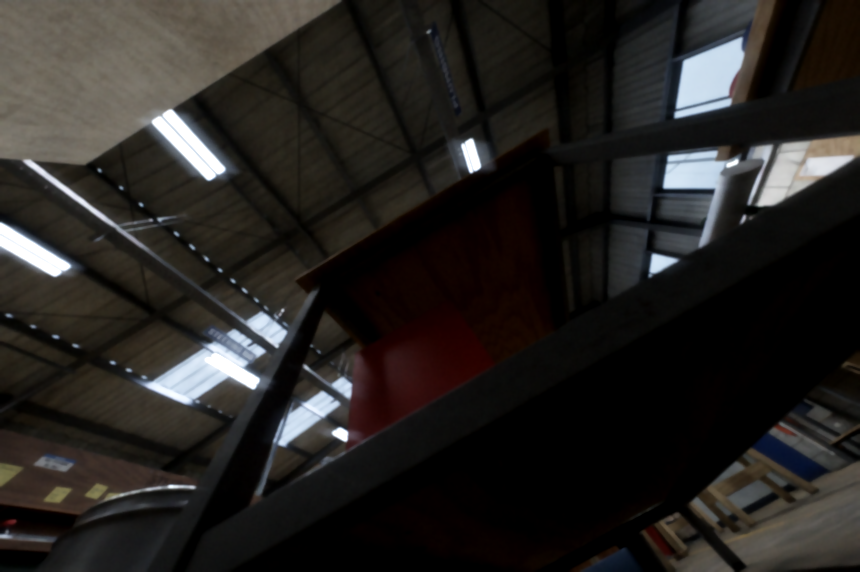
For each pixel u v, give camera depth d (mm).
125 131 1027
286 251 5396
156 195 4206
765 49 649
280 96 3761
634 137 378
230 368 4511
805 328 316
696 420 411
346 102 4121
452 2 3600
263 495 7893
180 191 4288
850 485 1304
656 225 4416
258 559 139
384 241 643
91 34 654
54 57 655
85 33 645
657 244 4784
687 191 3802
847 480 1600
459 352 383
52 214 3821
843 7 649
